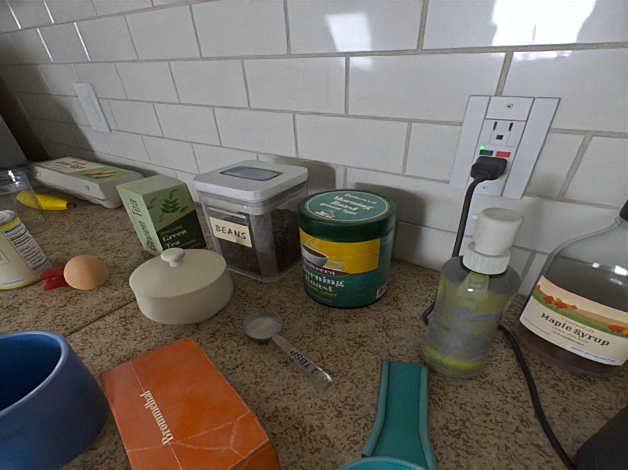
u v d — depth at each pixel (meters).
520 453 0.237
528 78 0.280
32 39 0.689
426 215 0.403
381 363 0.310
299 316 0.369
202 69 0.476
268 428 0.257
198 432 0.196
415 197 0.398
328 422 0.260
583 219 0.314
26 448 0.204
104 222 0.601
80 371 0.234
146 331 0.353
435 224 0.403
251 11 0.386
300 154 0.460
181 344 0.259
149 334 0.349
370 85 0.356
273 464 0.210
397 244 0.452
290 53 0.389
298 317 0.368
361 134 0.393
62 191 0.746
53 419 0.211
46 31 0.644
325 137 0.423
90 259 0.405
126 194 0.433
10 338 0.241
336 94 0.383
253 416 0.205
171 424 0.200
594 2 0.238
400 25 0.311
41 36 0.666
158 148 0.648
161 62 0.514
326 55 0.367
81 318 0.374
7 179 0.809
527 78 0.281
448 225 0.394
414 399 0.271
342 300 0.370
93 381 0.252
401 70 0.332
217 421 0.202
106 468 0.234
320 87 0.390
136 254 0.498
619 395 0.275
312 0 0.342
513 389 0.283
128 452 0.187
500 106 0.297
